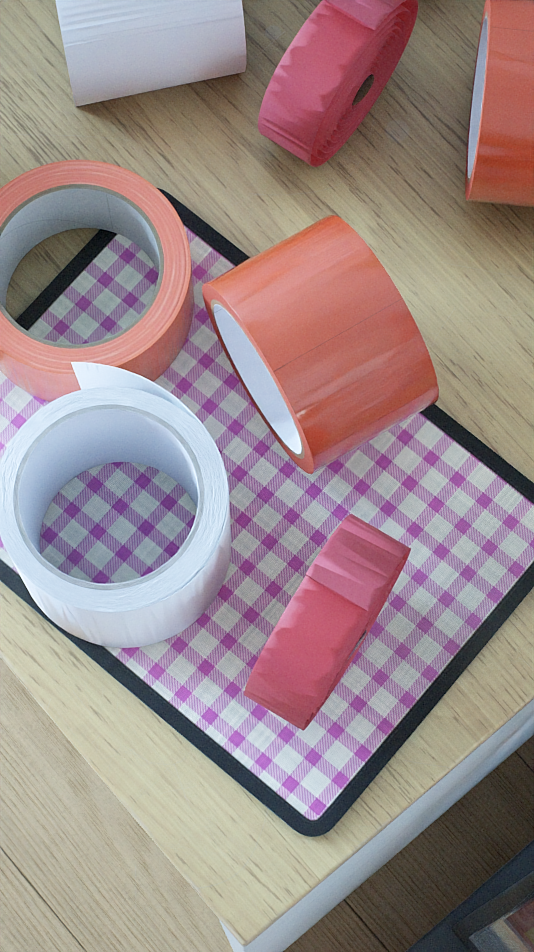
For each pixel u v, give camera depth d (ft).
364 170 3.281
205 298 3.043
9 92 3.313
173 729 3.040
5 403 3.159
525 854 5.745
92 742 3.034
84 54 3.104
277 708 2.864
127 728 3.040
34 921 6.001
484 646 3.073
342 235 2.919
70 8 3.046
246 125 3.300
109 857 6.054
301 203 3.265
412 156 3.288
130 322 3.195
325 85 3.030
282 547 3.102
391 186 3.274
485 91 2.981
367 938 5.996
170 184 3.272
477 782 5.883
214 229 3.238
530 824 6.089
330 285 2.873
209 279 3.215
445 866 6.054
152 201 3.072
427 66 3.331
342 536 2.820
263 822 3.005
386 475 3.133
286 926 3.756
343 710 3.037
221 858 2.990
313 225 2.983
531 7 3.044
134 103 3.309
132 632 2.942
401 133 3.299
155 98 3.312
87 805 6.094
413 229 3.254
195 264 3.222
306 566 3.094
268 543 3.103
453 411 3.175
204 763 3.027
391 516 3.116
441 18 3.355
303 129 3.083
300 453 2.997
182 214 3.244
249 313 2.867
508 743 4.501
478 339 3.206
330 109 3.063
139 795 3.014
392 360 2.885
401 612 3.077
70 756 6.133
